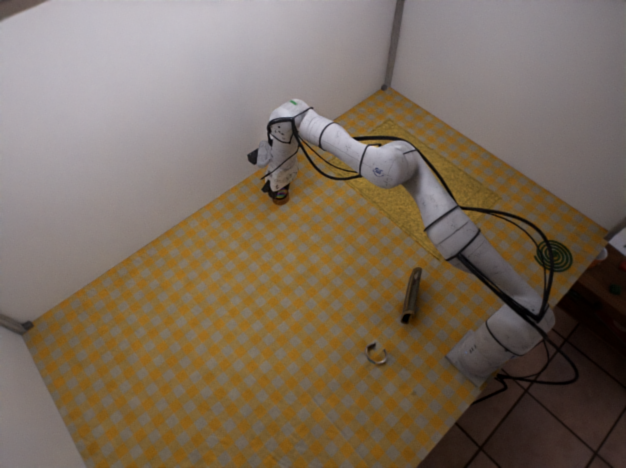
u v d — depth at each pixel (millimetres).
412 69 1470
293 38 1119
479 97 1317
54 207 950
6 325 1060
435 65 1378
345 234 1262
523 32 1080
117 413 1006
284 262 1217
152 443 969
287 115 968
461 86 1347
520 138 1289
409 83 1524
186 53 925
